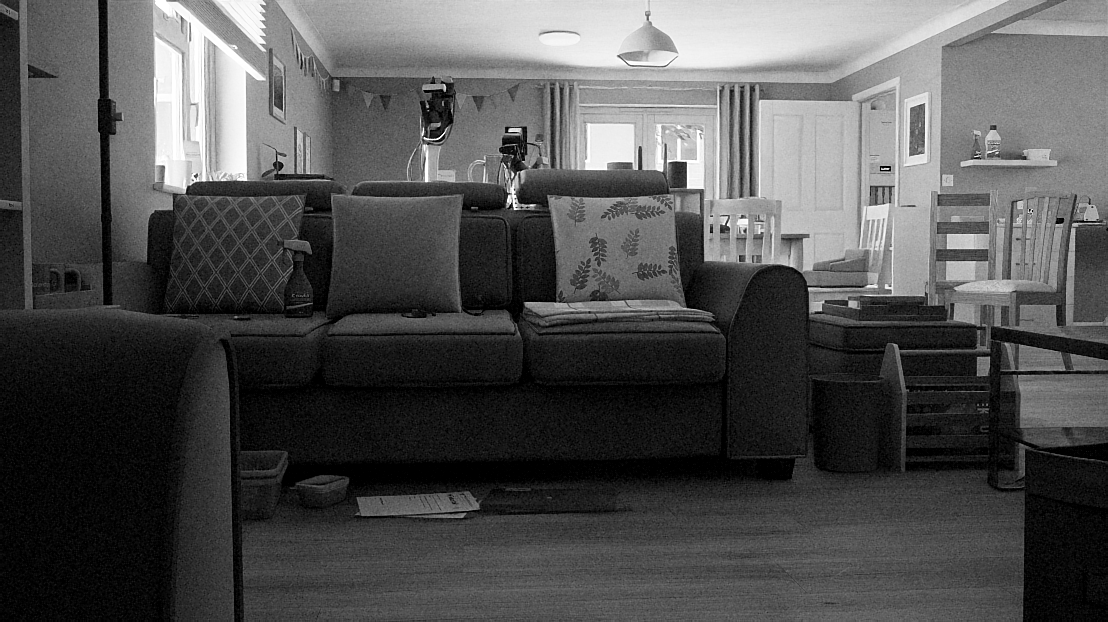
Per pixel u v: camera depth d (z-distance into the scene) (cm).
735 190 1009.4
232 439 76.2
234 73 596.6
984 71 793.7
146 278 335.2
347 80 992.4
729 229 572.7
